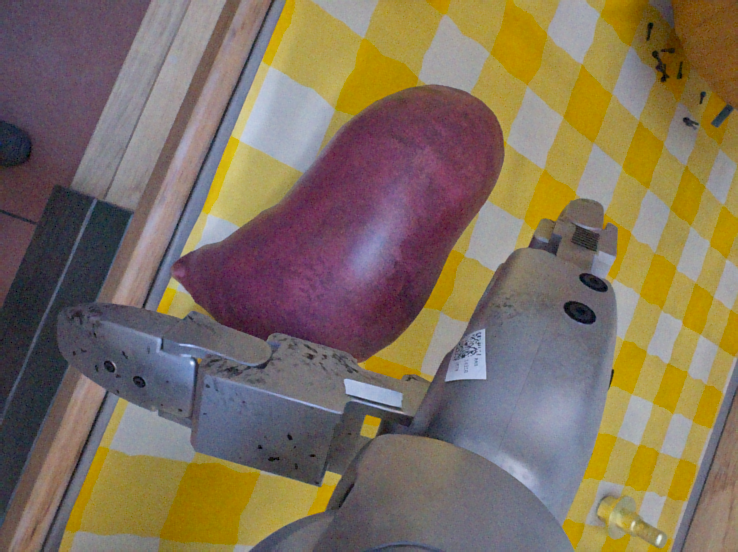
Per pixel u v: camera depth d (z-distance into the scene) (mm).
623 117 369
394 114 205
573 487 118
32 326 421
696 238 440
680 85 398
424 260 195
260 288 193
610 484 427
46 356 310
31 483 222
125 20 994
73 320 141
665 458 465
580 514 412
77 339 143
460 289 314
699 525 503
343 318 190
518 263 155
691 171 421
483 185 217
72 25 952
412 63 275
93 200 397
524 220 333
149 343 136
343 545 85
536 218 339
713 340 479
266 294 192
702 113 418
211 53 240
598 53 346
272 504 270
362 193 190
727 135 441
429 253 196
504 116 313
